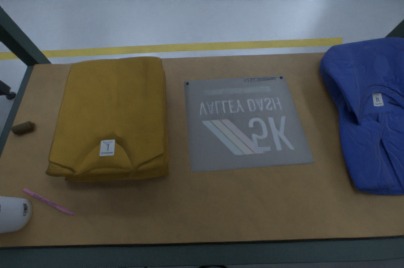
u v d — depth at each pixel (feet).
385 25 2.834
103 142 1.321
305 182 1.392
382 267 1.646
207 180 1.420
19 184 1.446
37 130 1.629
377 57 1.555
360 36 2.755
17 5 3.284
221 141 1.540
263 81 1.766
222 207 1.341
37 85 1.826
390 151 1.442
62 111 1.409
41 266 1.250
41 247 1.314
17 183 1.450
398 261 1.657
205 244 1.281
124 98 1.452
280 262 1.221
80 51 2.796
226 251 1.255
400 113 1.508
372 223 1.272
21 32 1.790
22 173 1.480
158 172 1.290
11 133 1.624
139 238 1.277
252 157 1.480
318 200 1.340
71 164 1.259
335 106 1.639
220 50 2.721
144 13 3.098
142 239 1.275
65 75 1.865
